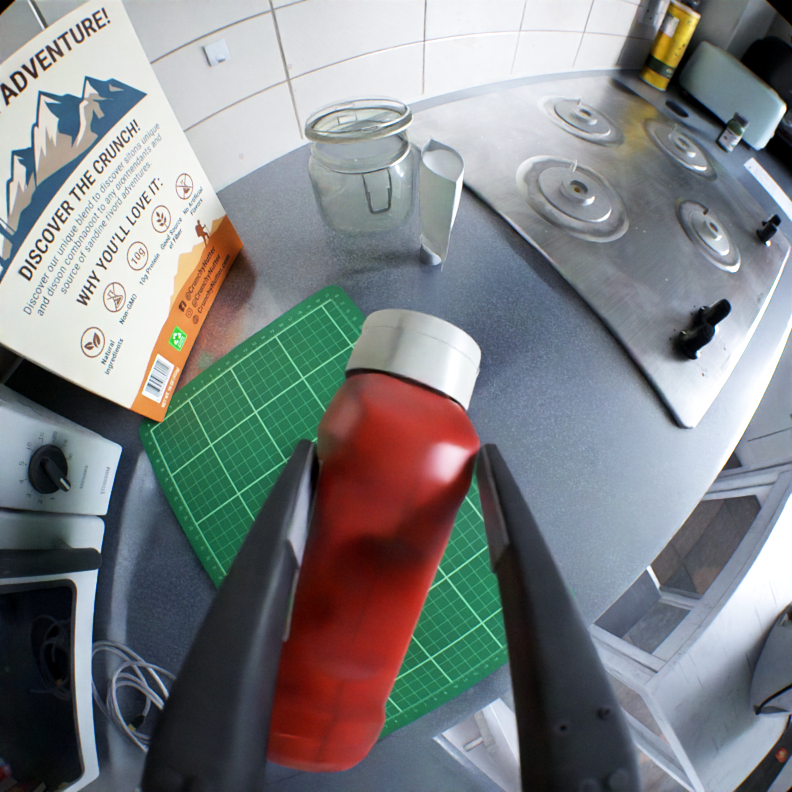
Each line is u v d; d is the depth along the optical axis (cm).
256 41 23.9
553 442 30.0
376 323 13.2
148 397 28.0
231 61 24.6
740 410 30.1
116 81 12.5
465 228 35.8
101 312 20.4
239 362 32.2
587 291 32.8
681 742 22.3
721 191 38.7
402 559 10.0
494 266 34.5
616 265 33.7
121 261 20.7
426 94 42.8
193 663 5.3
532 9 31.7
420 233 35.7
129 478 29.8
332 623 9.3
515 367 31.8
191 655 5.5
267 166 39.5
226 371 32.0
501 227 35.8
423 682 24.9
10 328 13.1
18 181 10.0
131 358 24.8
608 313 32.2
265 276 34.8
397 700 24.4
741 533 107.1
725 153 44.0
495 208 35.8
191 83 24.2
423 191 25.2
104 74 11.3
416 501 10.0
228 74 25.9
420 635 26.0
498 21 33.1
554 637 6.0
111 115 13.9
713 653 25.6
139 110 15.7
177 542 28.4
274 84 30.3
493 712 62.1
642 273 33.5
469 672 25.0
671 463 29.1
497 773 30.9
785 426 81.2
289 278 34.6
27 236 12.3
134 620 26.2
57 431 20.6
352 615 9.5
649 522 27.8
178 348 30.6
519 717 5.6
